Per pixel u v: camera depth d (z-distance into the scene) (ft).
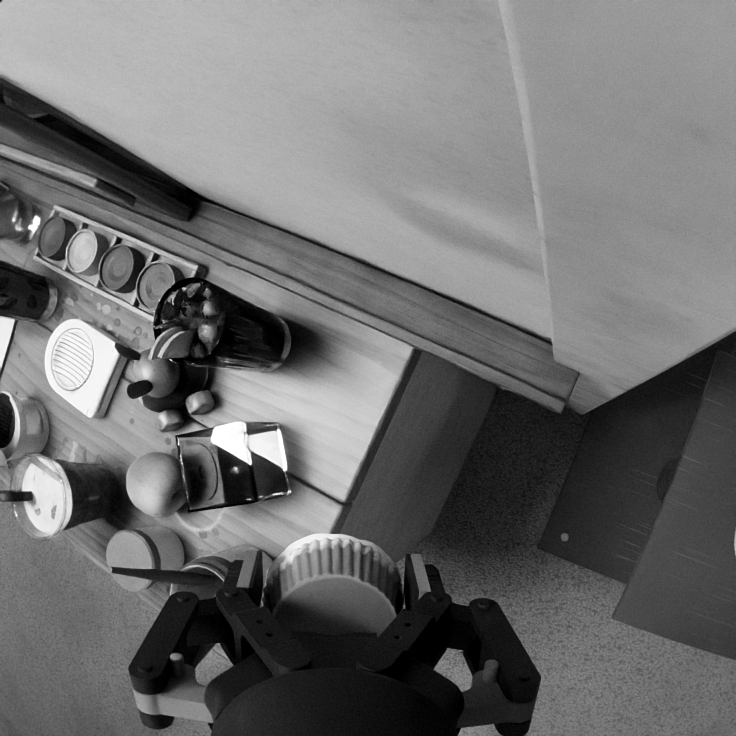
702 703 4.194
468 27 0.345
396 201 0.904
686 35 0.186
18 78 1.025
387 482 2.693
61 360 2.407
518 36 0.252
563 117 0.312
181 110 0.875
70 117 1.390
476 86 0.424
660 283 0.518
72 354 2.413
